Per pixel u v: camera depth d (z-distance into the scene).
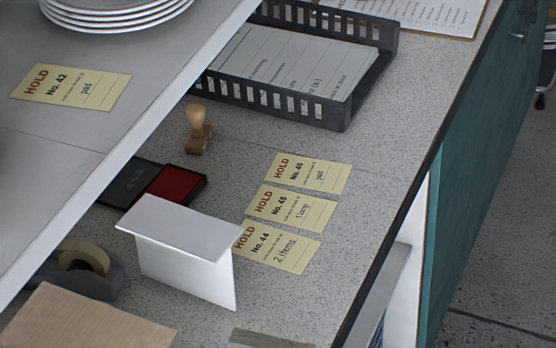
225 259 1.257
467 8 1.857
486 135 2.296
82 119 1.081
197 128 1.560
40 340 1.128
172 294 1.343
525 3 2.387
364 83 1.689
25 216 0.966
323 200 1.473
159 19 1.195
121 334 1.125
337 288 1.340
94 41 1.199
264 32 1.817
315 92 1.670
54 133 1.064
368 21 1.745
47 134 1.063
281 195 1.486
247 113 1.644
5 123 1.081
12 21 1.241
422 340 2.173
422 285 2.068
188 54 1.170
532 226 2.706
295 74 1.712
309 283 1.349
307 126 1.611
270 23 1.840
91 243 1.324
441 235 2.039
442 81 1.691
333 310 1.310
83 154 1.035
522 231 2.693
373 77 1.701
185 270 1.315
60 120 1.081
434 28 1.809
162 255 1.321
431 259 2.011
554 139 2.985
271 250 1.399
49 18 1.209
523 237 2.675
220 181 1.516
